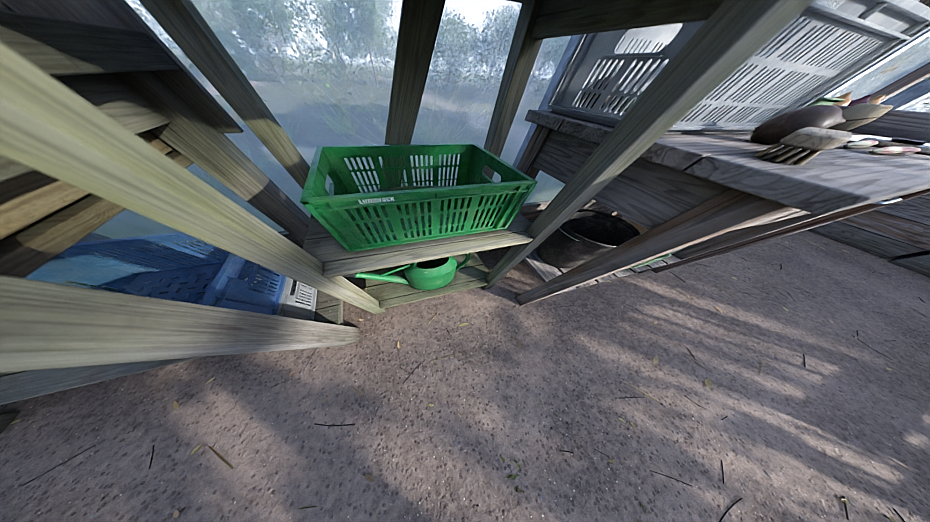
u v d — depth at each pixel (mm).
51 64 151
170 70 268
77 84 201
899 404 657
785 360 744
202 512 421
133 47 216
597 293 924
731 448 550
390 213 302
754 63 242
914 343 832
